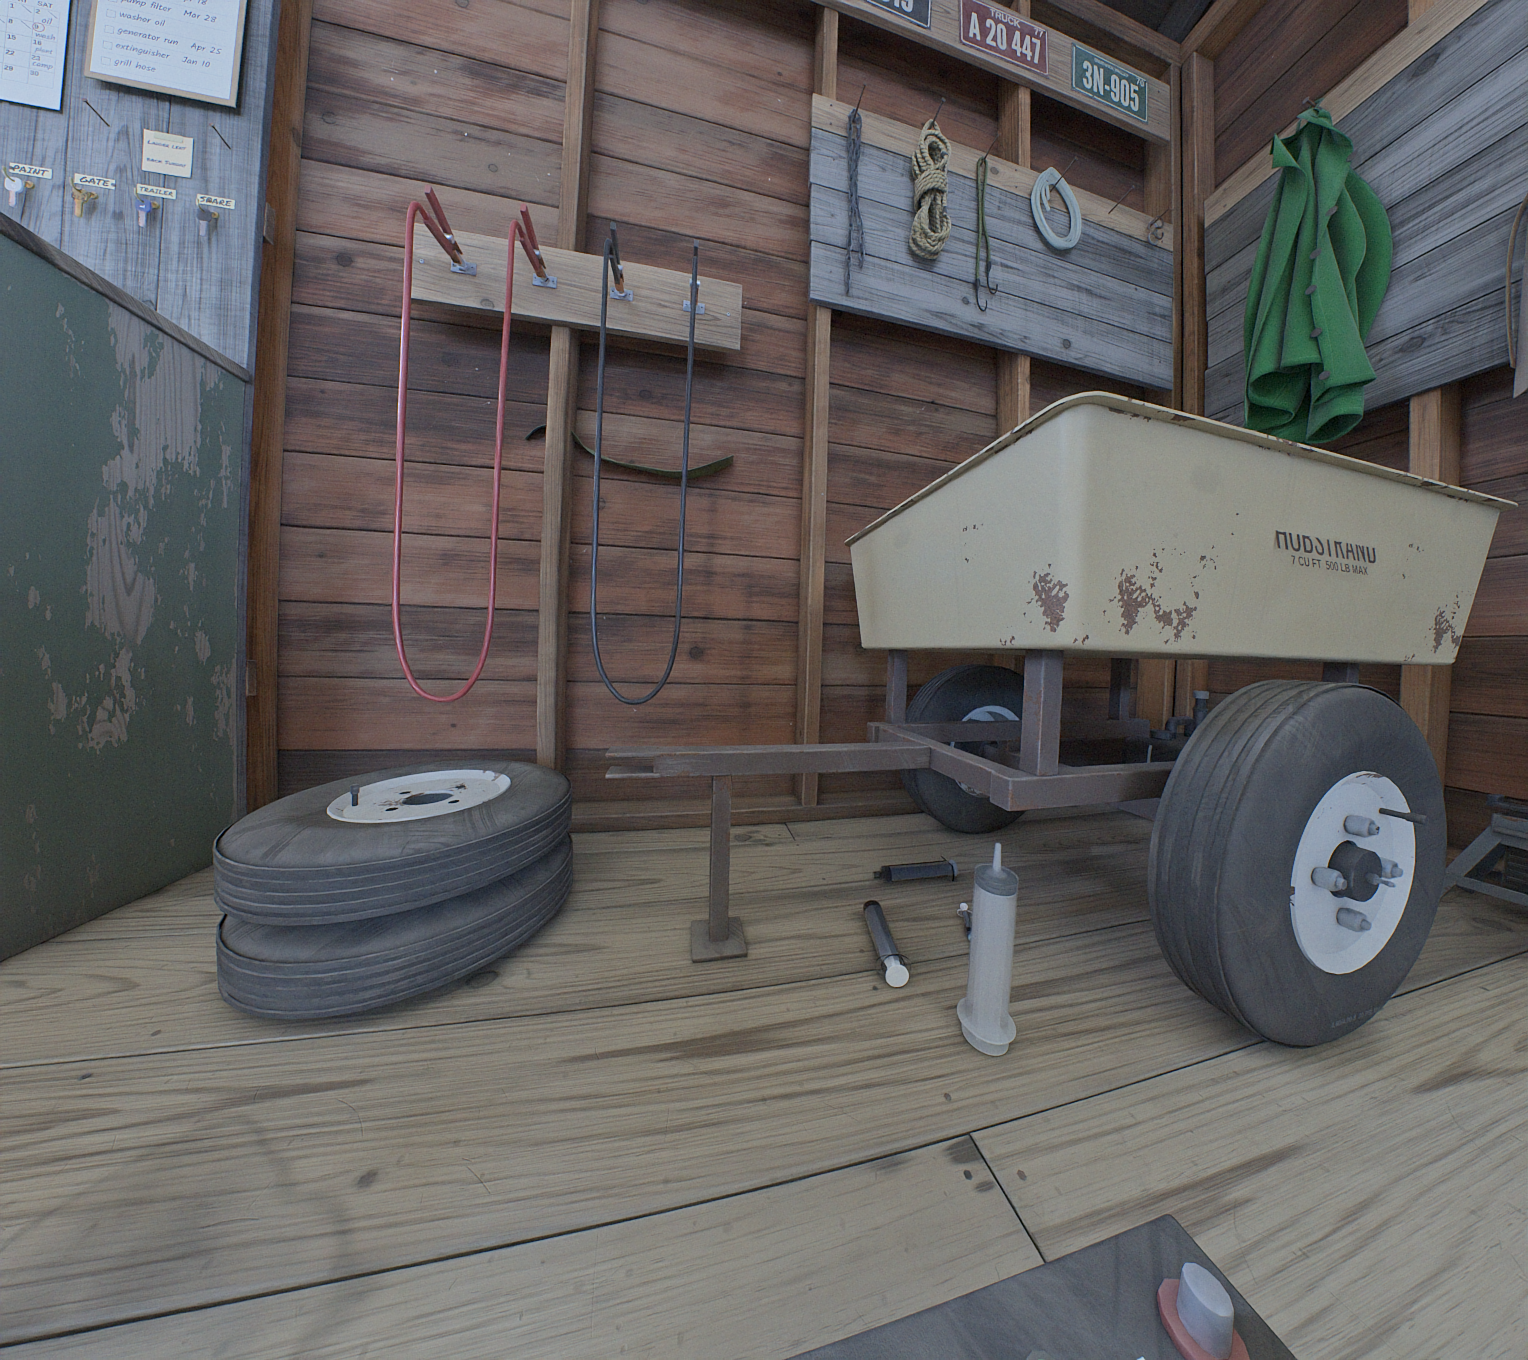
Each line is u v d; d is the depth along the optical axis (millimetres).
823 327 970
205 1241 243
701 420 1001
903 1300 236
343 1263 239
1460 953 535
